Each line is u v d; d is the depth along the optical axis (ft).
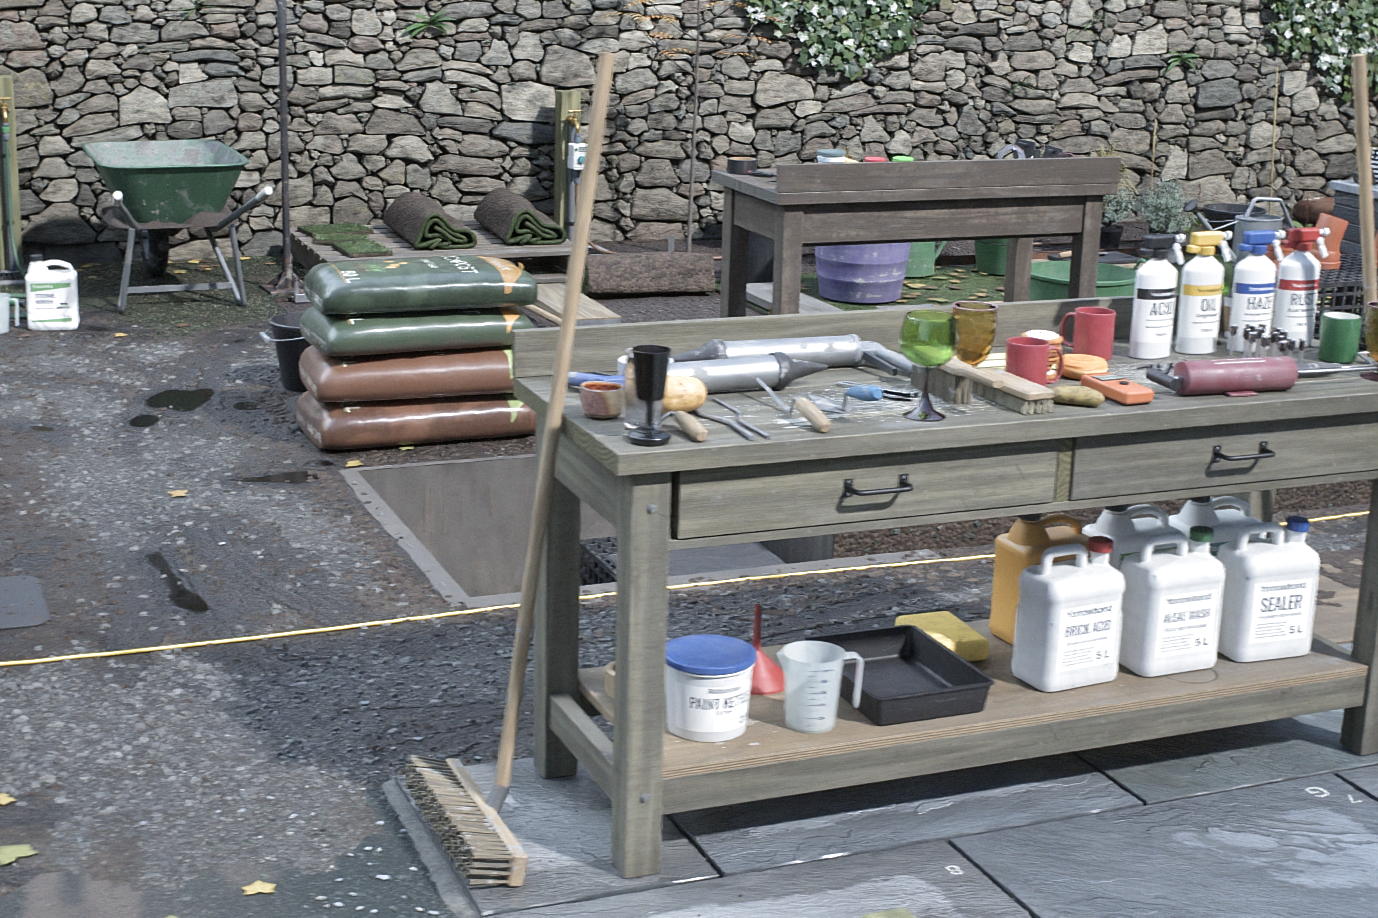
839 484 11.793
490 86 32.657
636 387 11.210
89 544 17.851
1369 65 39.003
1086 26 36.422
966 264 32.873
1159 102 37.510
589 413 11.736
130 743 13.787
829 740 12.329
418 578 17.245
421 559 17.705
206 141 29.608
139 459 20.492
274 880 11.964
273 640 15.740
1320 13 38.313
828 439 11.553
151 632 15.824
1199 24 37.544
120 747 13.718
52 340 25.588
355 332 20.533
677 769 11.896
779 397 12.416
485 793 12.999
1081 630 13.125
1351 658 13.917
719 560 20.521
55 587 16.749
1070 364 13.064
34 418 21.890
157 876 11.956
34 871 11.960
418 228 29.810
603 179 33.703
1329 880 12.147
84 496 19.221
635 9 33.350
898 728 12.537
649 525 11.369
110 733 13.936
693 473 11.411
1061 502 12.447
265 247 31.729
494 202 31.493
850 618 16.604
